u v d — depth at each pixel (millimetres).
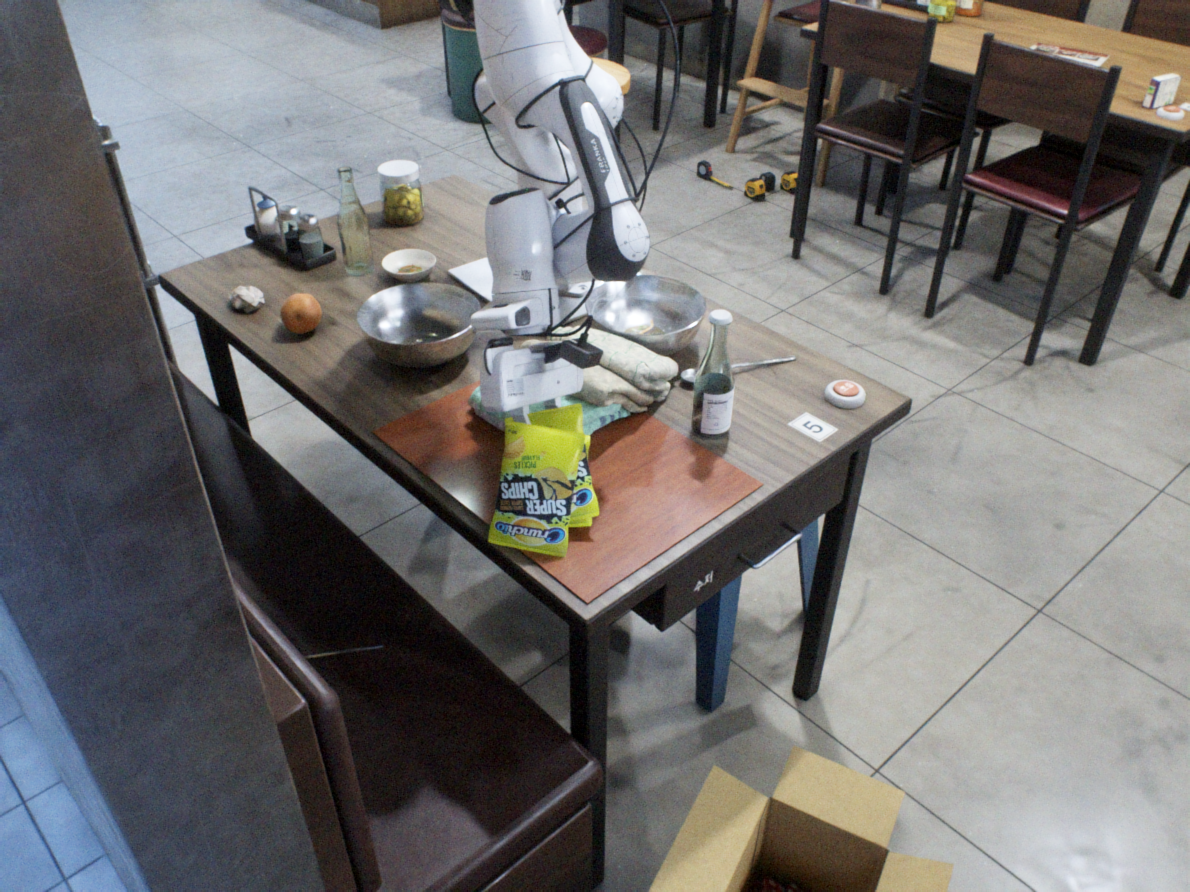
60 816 1825
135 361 567
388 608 1613
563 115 1282
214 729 741
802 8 3972
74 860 1759
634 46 5245
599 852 1660
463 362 1680
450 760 1391
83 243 518
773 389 1618
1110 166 3040
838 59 3034
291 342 1730
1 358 517
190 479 627
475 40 4309
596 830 1612
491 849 1292
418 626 1583
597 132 1296
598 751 1488
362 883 1131
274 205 1994
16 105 469
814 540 2047
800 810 1498
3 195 483
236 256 1977
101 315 542
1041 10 3423
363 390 1616
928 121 3268
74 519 586
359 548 1721
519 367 1316
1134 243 2738
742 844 1450
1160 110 2576
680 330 1612
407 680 1499
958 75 2878
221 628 701
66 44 471
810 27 3197
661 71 4316
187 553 652
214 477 1870
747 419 1555
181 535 642
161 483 615
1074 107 2560
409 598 1630
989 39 2658
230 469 1889
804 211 3406
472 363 1678
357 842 1084
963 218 3500
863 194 3640
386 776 1371
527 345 1540
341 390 1616
